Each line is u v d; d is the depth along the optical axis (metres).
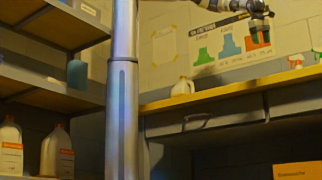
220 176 2.003
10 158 1.382
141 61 2.615
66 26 1.808
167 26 2.537
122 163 1.051
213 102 1.505
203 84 2.227
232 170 1.966
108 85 1.138
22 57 1.796
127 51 1.183
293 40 1.918
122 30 1.206
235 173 1.951
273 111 1.329
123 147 1.067
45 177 1.396
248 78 2.041
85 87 1.773
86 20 1.714
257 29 1.482
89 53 2.252
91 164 2.075
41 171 1.567
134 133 1.092
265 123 1.371
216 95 1.441
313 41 1.844
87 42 2.008
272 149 1.852
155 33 2.593
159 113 1.674
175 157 2.227
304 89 1.272
